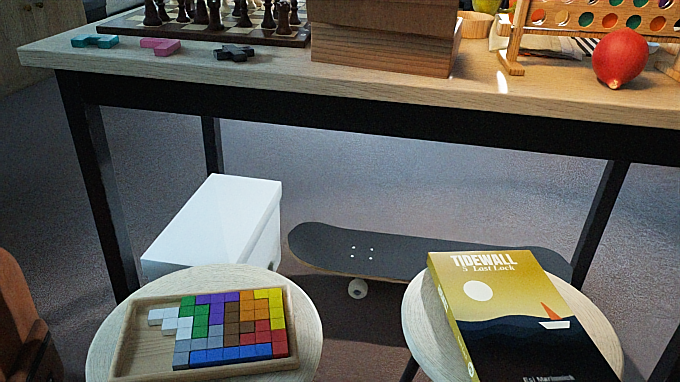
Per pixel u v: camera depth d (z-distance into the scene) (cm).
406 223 169.2
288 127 237.2
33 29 264.1
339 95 68.3
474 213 176.6
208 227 115.1
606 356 63.2
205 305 65.9
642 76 73.8
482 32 90.3
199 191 129.0
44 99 255.8
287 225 165.1
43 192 176.9
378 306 133.4
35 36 266.1
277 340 61.1
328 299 135.1
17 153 202.2
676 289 144.9
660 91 67.7
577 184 198.9
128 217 165.5
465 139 72.3
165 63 70.3
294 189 185.9
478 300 68.2
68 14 289.0
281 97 74.0
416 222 170.0
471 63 76.2
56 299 130.8
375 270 132.5
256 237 117.6
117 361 57.8
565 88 67.1
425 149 222.0
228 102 76.0
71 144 211.4
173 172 193.7
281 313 65.2
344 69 70.6
